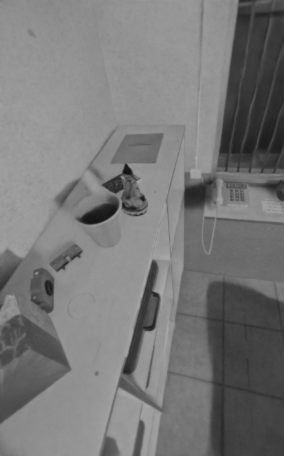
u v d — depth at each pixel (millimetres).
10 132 502
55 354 348
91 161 872
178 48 807
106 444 571
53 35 605
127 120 1054
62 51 646
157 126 1027
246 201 1034
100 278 500
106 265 523
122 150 891
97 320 435
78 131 765
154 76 892
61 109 667
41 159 606
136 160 826
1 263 511
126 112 1026
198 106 931
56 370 347
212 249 1639
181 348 1509
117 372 370
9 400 314
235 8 699
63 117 679
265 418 1219
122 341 403
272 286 1733
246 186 1103
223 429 1209
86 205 540
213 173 1165
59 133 668
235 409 1260
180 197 1213
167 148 873
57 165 674
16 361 273
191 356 1469
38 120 581
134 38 814
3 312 314
